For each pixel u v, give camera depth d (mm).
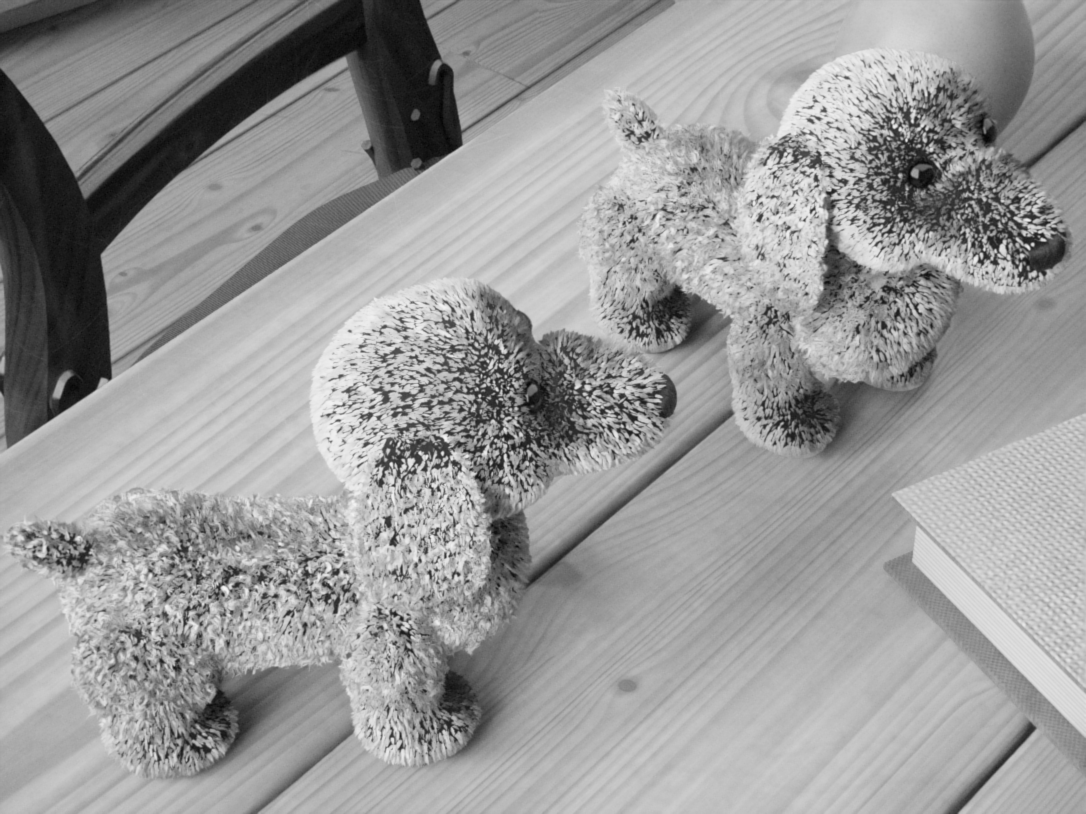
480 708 680
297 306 809
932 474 749
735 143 775
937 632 701
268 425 766
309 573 645
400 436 600
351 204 1314
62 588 653
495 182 859
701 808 654
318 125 2200
